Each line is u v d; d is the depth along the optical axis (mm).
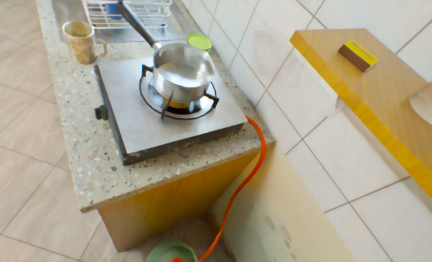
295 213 768
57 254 1137
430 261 452
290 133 693
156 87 569
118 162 566
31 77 1655
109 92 581
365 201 539
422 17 379
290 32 608
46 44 710
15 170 1291
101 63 628
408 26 397
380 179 498
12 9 1977
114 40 803
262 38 701
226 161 694
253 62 761
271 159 810
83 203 493
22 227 1156
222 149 679
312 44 343
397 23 409
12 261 1075
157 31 917
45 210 1225
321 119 589
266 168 847
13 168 1294
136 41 837
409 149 263
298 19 579
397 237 495
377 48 409
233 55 846
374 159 499
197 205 1131
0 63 1647
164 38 892
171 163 605
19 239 1127
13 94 1543
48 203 1247
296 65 616
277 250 909
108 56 757
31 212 1202
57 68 671
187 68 651
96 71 613
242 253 1187
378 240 534
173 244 960
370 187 521
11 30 1844
